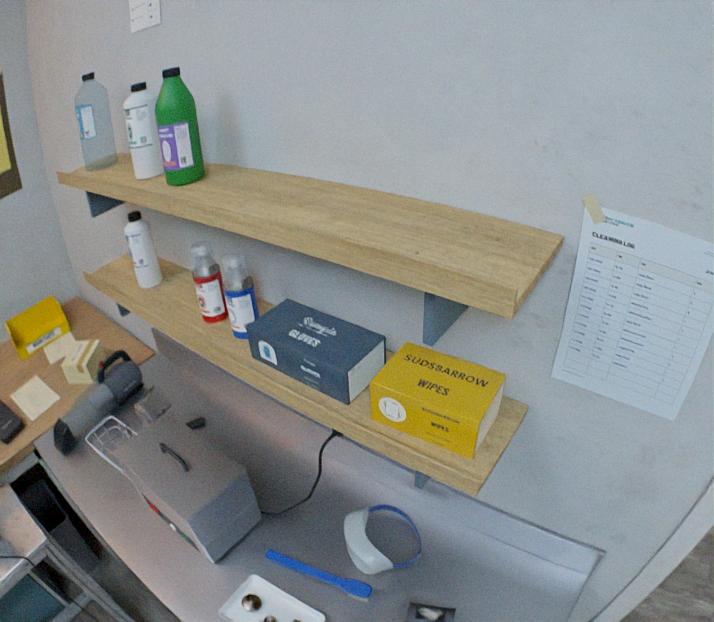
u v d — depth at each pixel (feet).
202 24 2.505
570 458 2.469
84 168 3.468
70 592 5.039
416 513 3.409
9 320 5.189
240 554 3.118
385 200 2.269
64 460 3.764
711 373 1.730
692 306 1.670
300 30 2.163
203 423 4.211
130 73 3.173
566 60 1.544
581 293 1.993
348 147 2.380
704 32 1.126
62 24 3.513
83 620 4.693
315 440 3.912
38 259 5.603
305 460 3.887
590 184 1.748
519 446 2.663
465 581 2.884
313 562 3.077
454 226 2.000
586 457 2.395
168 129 2.466
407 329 2.755
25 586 4.021
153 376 4.806
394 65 1.993
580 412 2.294
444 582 2.893
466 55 1.778
